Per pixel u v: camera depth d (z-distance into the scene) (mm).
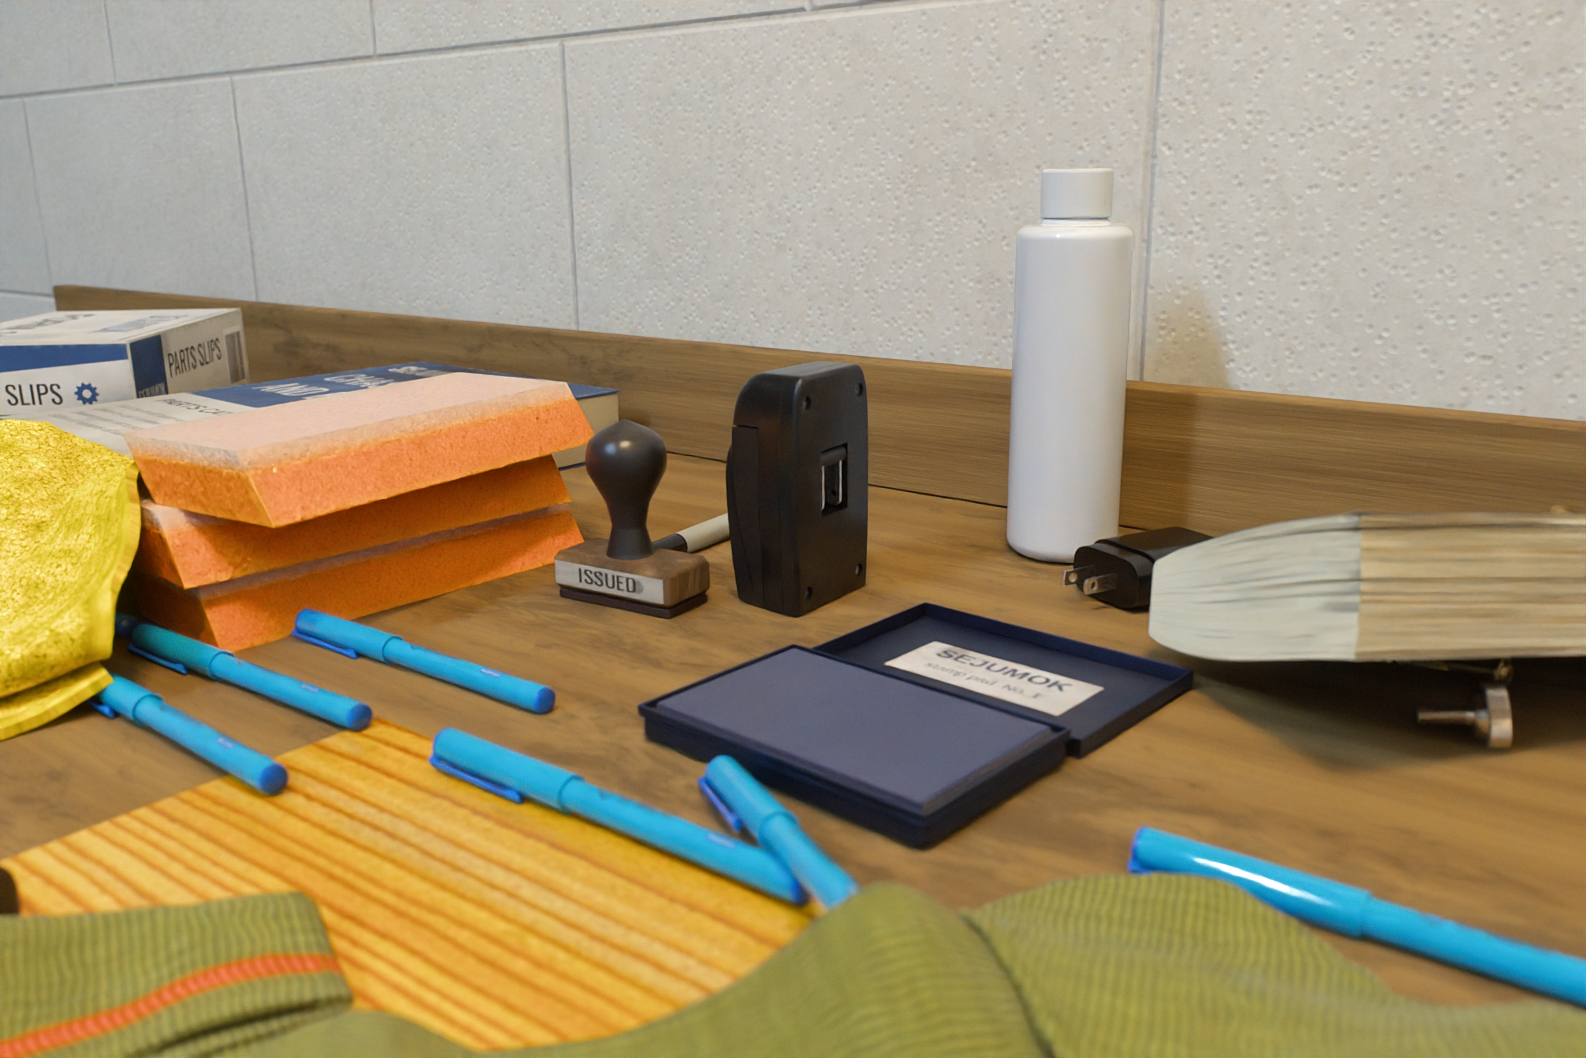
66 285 1314
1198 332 625
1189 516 616
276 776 368
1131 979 251
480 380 611
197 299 1147
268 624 499
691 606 527
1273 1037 236
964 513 669
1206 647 425
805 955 252
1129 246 550
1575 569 368
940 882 323
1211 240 612
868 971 240
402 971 288
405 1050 238
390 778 381
